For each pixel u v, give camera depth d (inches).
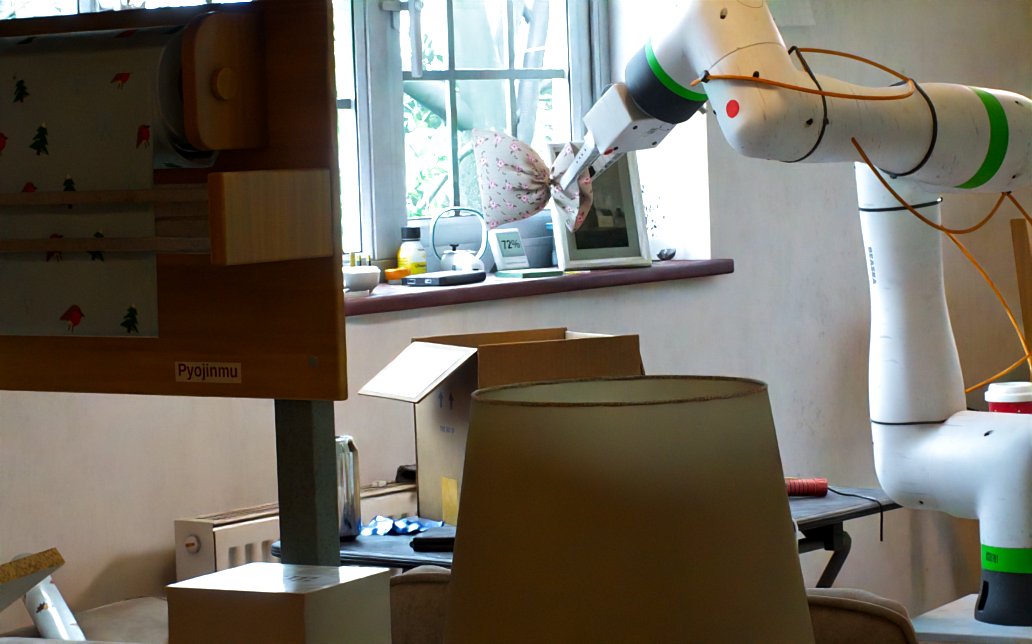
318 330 92.99
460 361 150.37
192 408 162.51
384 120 187.48
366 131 186.44
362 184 186.63
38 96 93.77
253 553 159.79
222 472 164.49
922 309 152.92
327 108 92.18
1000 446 148.88
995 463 148.80
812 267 214.49
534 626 77.90
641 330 197.10
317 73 92.30
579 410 77.87
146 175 91.16
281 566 90.15
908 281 152.71
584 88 205.60
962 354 232.80
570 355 152.34
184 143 93.94
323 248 91.97
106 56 92.52
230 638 86.05
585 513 77.61
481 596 79.22
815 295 214.86
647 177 206.18
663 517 77.54
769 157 136.75
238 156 94.38
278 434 94.89
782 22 210.44
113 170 91.95
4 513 151.32
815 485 160.14
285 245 90.54
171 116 91.50
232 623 85.99
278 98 93.27
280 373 94.01
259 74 93.17
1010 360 239.34
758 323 208.71
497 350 150.60
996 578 149.19
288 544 94.97
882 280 153.29
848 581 219.02
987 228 235.99
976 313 234.61
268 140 93.56
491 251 196.49
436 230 192.58
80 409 155.64
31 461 152.82
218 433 164.20
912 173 142.69
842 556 160.20
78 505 155.57
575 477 77.75
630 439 77.63
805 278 213.73
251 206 89.29
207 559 157.54
